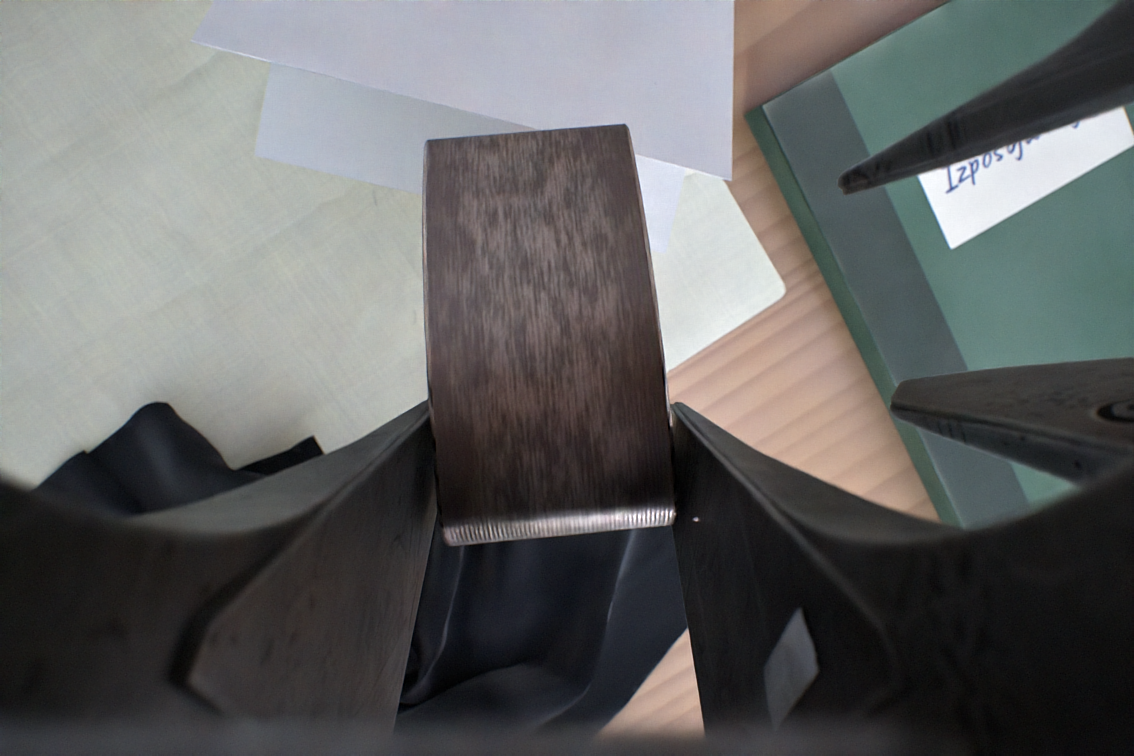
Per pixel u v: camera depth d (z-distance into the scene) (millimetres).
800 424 286
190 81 243
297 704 71
